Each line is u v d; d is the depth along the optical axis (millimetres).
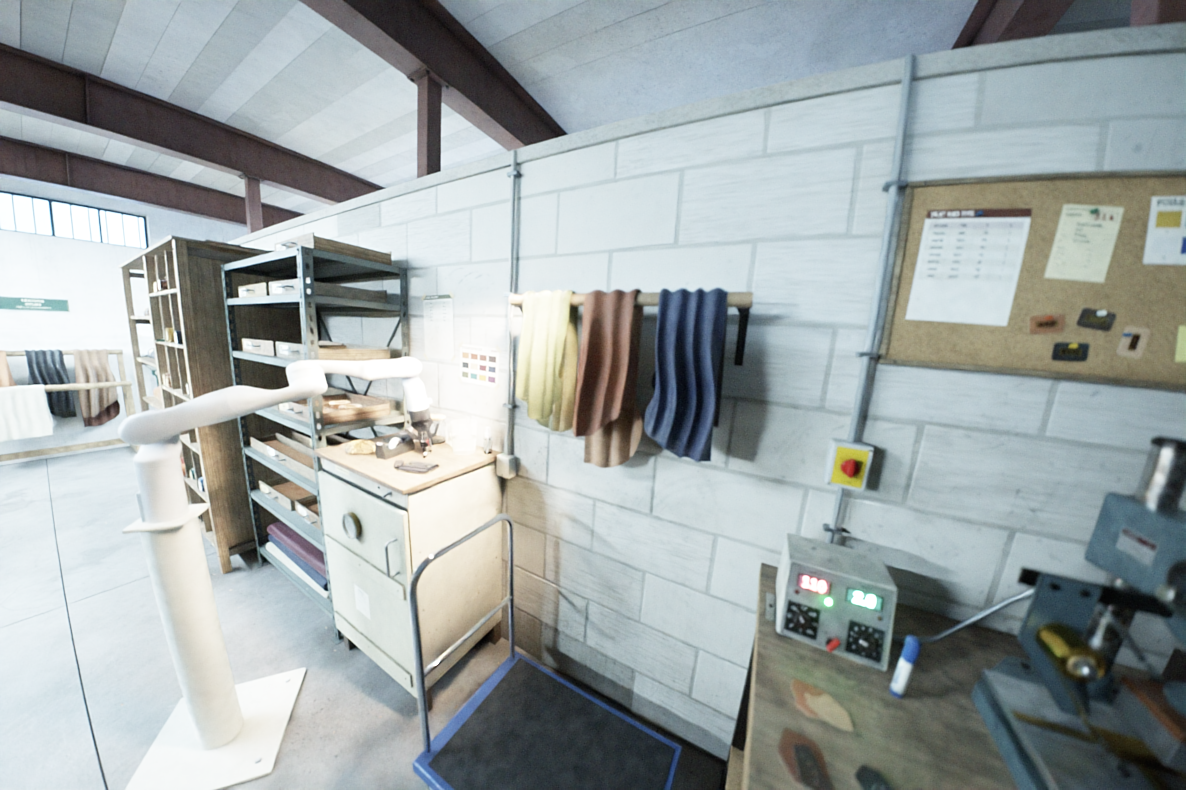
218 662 1036
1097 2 1032
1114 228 570
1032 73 601
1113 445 618
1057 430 659
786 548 797
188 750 1021
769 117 843
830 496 889
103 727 1045
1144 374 575
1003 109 633
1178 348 545
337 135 2440
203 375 1722
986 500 732
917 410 778
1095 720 455
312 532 1554
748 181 886
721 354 884
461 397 1532
